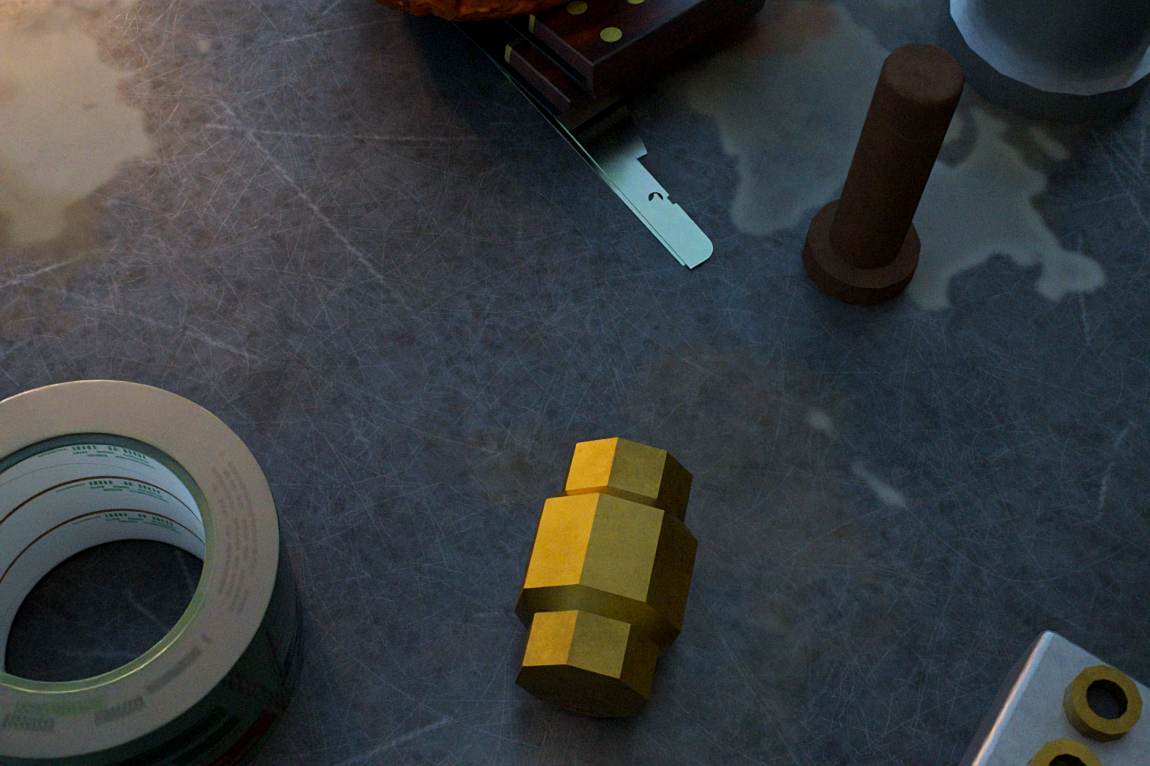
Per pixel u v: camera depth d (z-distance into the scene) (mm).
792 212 627
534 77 637
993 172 641
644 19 622
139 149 630
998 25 641
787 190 632
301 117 642
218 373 579
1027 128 654
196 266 603
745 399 582
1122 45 629
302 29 666
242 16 668
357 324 592
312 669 523
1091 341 601
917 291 610
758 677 527
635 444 517
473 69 658
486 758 510
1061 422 582
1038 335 601
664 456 516
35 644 523
